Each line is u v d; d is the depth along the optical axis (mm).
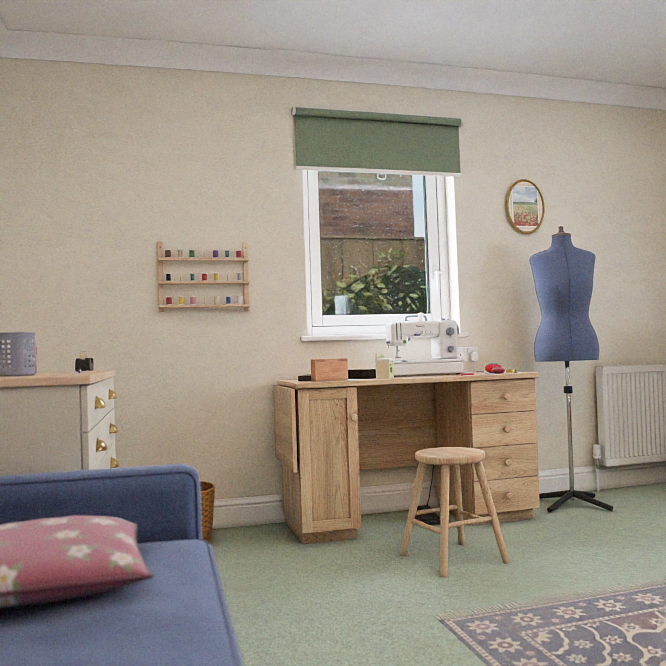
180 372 3316
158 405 3281
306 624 2088
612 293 4000
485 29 3255
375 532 3150
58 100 3212
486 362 3759
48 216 3181
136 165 3298
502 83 3834
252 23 3127
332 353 3525
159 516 1617
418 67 3654
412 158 3673
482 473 2655
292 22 3131
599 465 3852
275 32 3224
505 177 3839
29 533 1255
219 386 3363
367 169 3597
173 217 3336
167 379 3298
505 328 3799
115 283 3251
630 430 3887
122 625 1049
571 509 3450
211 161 3397
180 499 1633
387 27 3210
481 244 3781
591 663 1738
